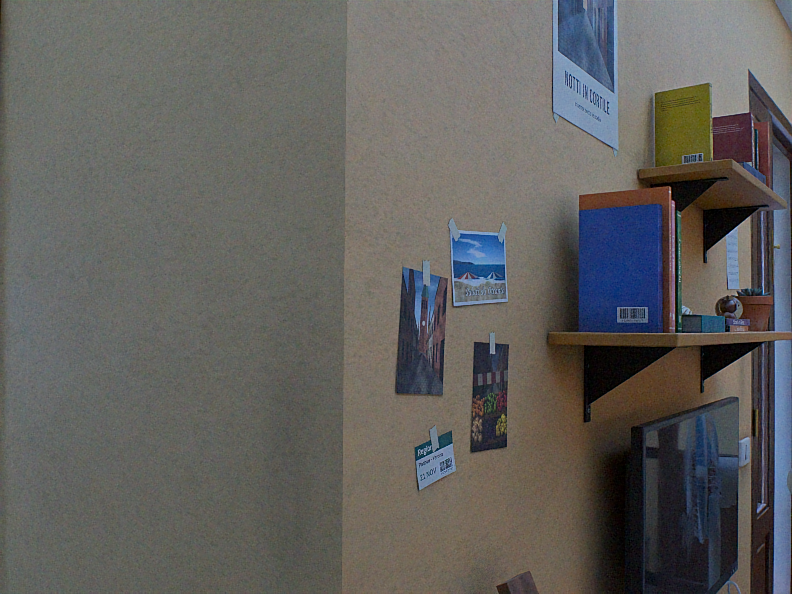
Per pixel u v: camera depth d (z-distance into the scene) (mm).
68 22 1178
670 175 1555
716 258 2117
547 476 1229
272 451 886
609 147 1465
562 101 1287
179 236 998
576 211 1333
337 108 840
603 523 1422
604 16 1454
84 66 1146
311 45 866
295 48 881
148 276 1035
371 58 870
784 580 3640
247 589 906
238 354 924
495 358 1093
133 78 1069
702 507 1617
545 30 1242
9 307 1263
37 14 1237
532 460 1186
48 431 1180
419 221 944
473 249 1047
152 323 1027
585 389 1347
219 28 962
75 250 1146
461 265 1021
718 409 1730
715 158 1905
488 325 1079
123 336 1066
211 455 949
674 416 1475
